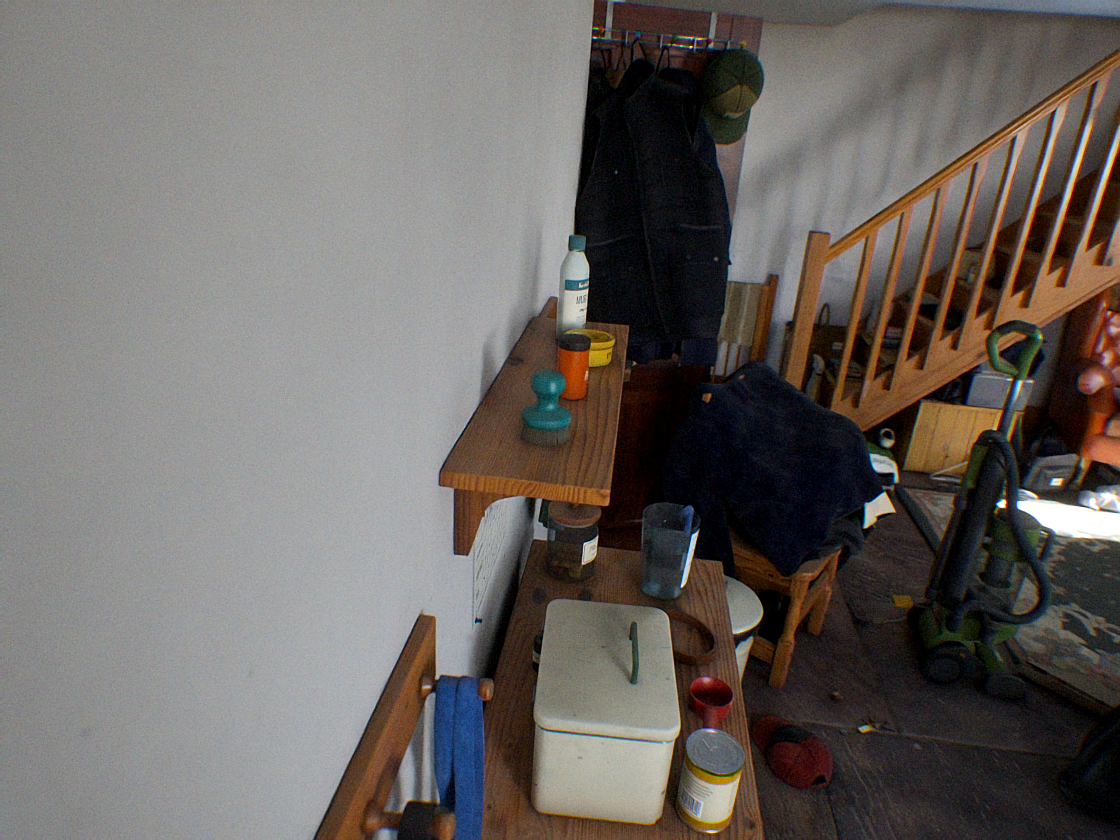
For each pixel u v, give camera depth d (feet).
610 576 5.005
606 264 6.824
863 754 7.178
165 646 1.068
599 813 3.233
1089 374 12.783
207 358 1.099
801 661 8.389
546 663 3.344
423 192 2.086
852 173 14.021
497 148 3.034
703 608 4.736
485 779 3.425
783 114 13.793
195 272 1.045
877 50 13.196
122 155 0.873
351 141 1.544
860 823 6.452
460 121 2.403
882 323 12.068
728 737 3.286
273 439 1.338
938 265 14.442
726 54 7.089
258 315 1.237
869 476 7.357
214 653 1.208
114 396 0.905
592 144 6.731
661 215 6.460
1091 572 10.421
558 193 5.342
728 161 7.882
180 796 1.148
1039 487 12.588
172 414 1.027
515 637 4.367
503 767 3.495
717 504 7.495
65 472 0.836
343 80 1.470
